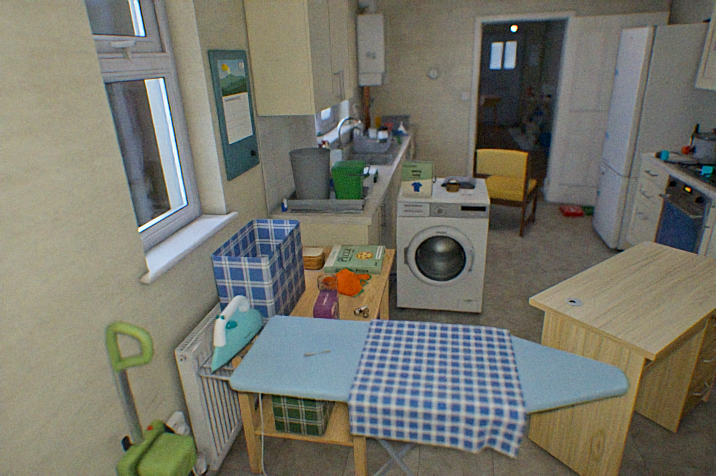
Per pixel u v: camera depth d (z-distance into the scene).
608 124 4.190
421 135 5.516
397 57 5.234
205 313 1.967
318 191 2.623
